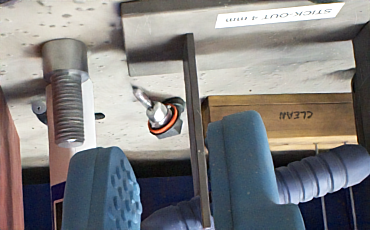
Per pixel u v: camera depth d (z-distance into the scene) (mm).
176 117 427
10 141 436
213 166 93
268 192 86
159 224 296
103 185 100
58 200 375
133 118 499
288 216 80
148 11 277
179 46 319
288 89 447
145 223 302
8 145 417
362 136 398
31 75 373
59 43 316
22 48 328
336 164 294
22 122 485
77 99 320
